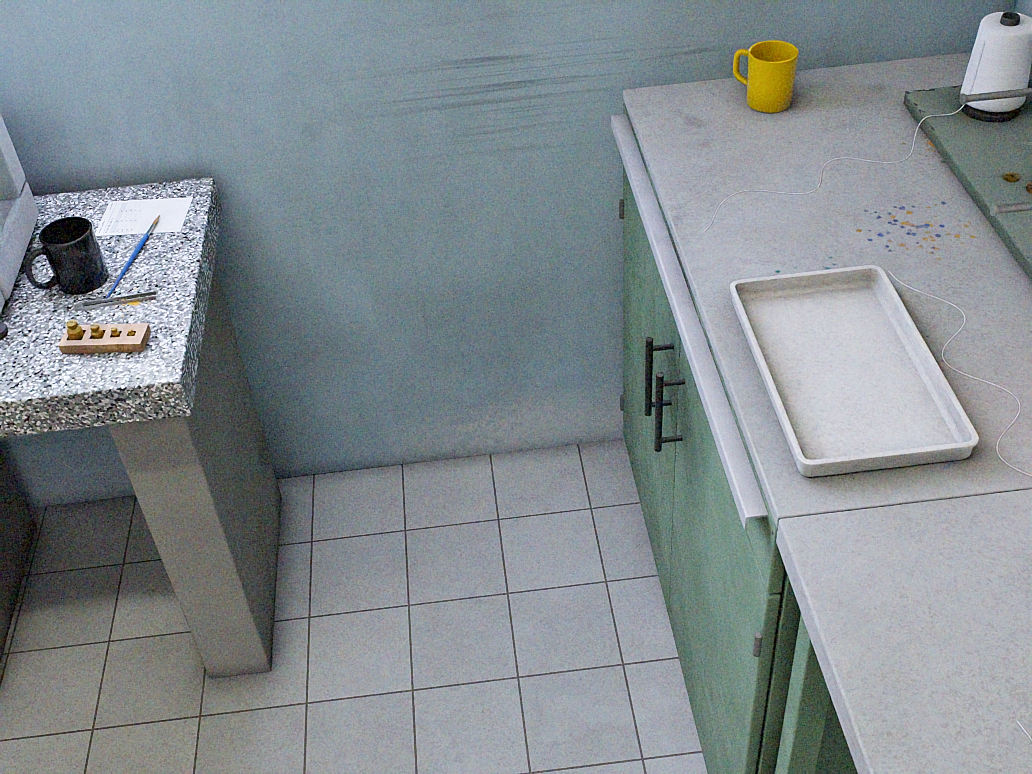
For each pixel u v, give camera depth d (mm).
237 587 2109
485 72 2064
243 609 2151
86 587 2470
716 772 1903
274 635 2346
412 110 2099
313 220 2229
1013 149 1792
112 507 2637
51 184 2125
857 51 2108
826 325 1543
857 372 1472
